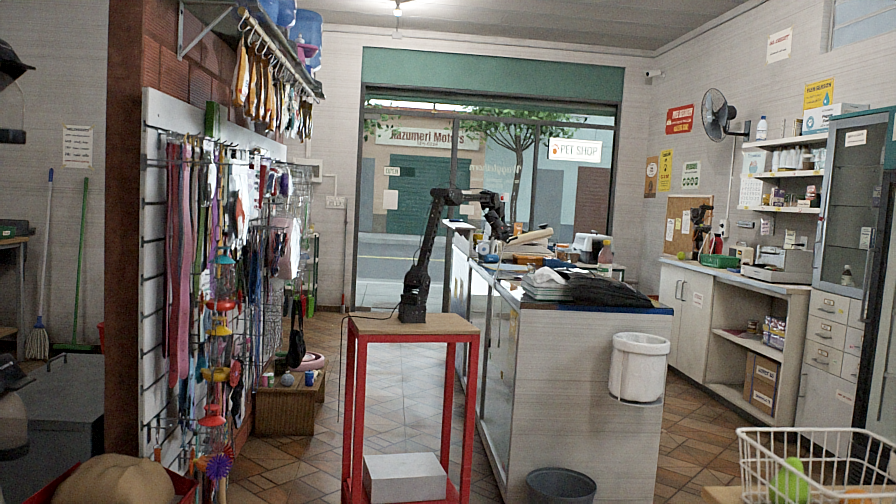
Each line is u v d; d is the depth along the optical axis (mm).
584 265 6269
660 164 6491
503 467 2641
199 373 1718
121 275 1712
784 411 3597
